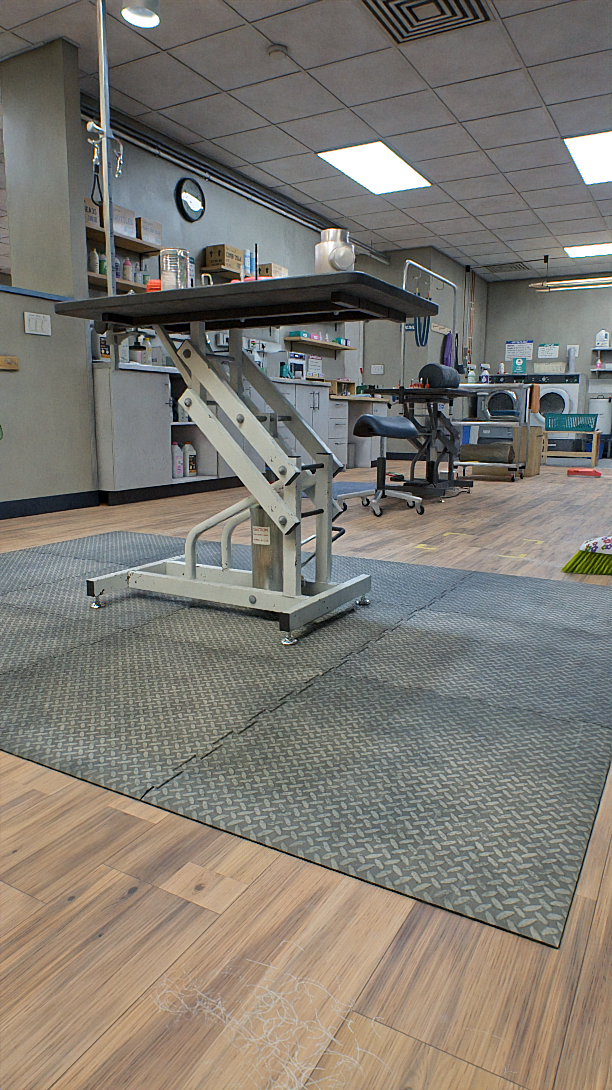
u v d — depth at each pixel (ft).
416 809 3.346
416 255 28.970
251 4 11.770
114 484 14.524
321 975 2.380
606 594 7.451
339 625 6.299
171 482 16.015
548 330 34.997
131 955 2.462
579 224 25.196
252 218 20.930
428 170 19.823
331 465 6.523
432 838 3.115
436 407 16.025
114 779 3.607
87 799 3.473
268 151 18.470
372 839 3.106
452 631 6.139
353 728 4.218
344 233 5.888
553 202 22.648
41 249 13.886
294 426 6.717
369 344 30.625
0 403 12.476
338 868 2.932
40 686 4.834
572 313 34.322
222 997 2.285
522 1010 2.237
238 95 15.201
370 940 2.544
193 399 6.238
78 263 13.683
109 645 5.710
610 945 2.517
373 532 11.558
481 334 35.949
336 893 2.798
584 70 13.924
